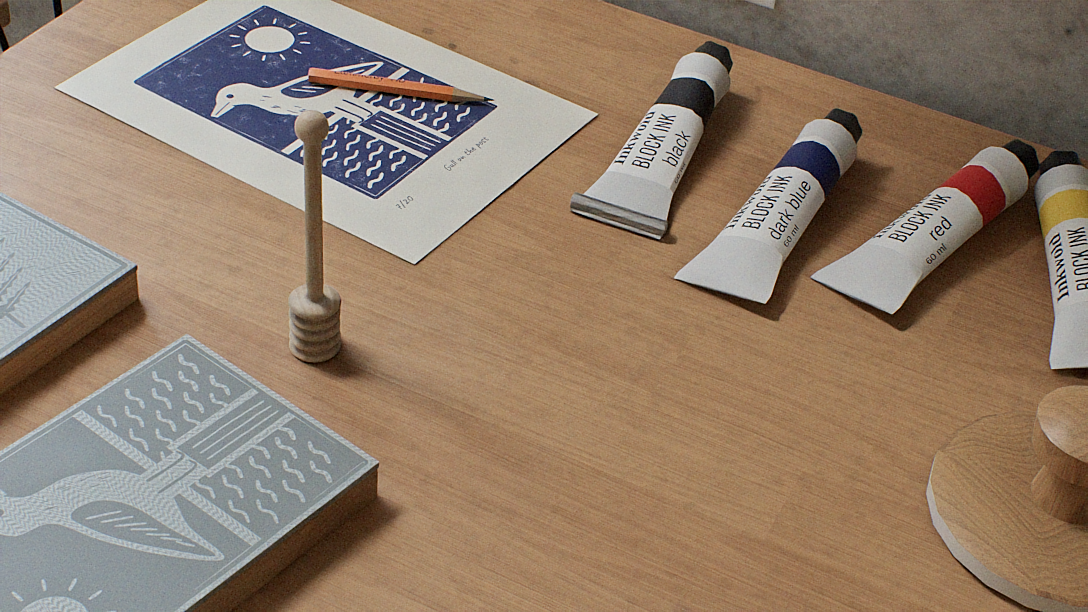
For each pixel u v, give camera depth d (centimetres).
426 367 67.4
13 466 59.1
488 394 66.5
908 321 72.0
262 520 58.1
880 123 83.7
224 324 68.4
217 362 64.0
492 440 64.6
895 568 61.2
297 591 58.2
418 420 65.1
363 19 87.2
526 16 88.8
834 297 72.9
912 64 87.3
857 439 66.2
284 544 58.0
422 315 69.8
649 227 74.8
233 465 60.0
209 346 67.3
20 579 55.3
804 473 64.5
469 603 58.4
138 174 75.7
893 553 61.7
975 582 61.0
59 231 69.3
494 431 64.9
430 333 69.0
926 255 73.4
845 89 85.8
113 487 58.7
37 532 56.9
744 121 82.8
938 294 73.6
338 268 71.7
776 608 59.3
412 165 77.7
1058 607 59.4
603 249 74.2
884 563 61.3
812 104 84.5
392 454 63.6
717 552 61.1
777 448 65.5
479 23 87.9
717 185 78.5
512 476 63.2
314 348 66.6
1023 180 77.2
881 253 73.5
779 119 83.2
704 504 62.9
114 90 80.4
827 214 77.5
